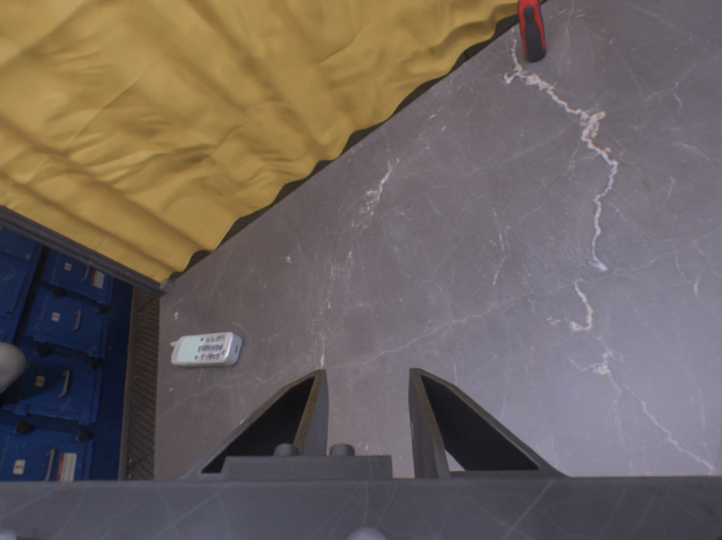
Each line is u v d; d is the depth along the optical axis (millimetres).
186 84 548
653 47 458
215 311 647
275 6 513
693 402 293
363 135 782
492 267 429
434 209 511
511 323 390
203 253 2308
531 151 476
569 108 478
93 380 1947
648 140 407
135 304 2410
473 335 404
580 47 515
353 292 514
